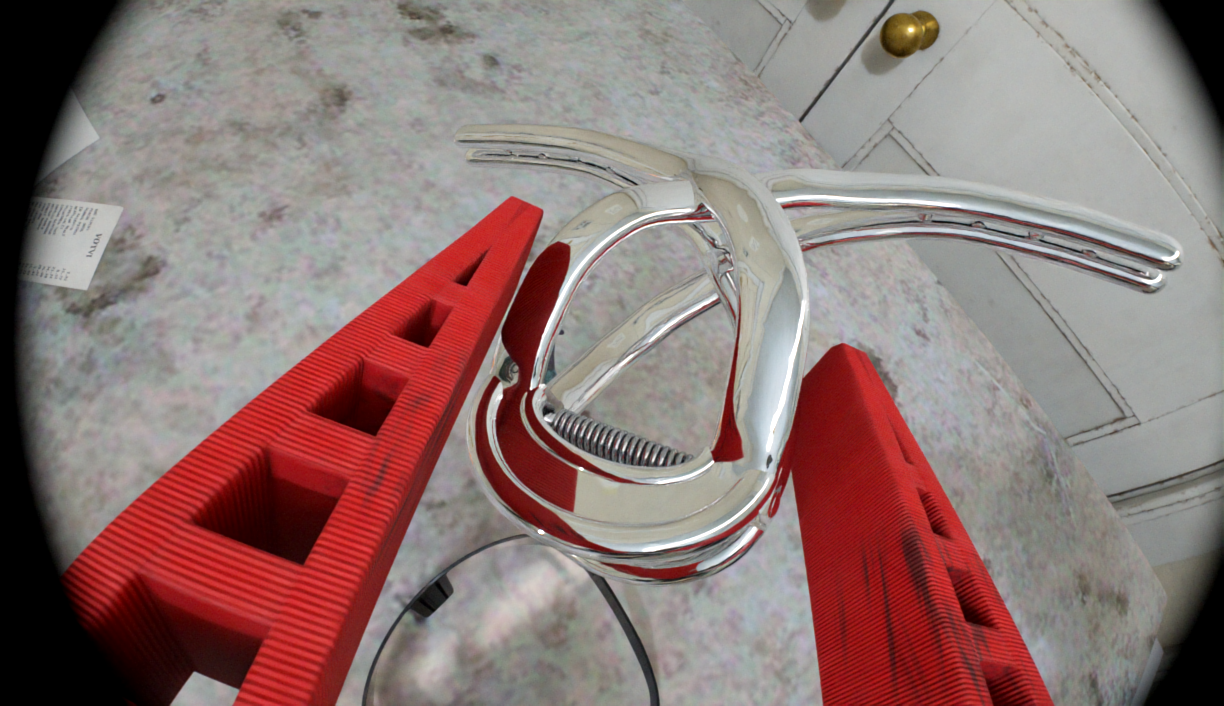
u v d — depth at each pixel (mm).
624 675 283
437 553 279
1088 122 481
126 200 294
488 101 425
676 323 79
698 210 64
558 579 294
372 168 363
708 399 376
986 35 512
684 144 481
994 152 564
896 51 530
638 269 404
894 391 440
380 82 398
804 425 68
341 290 321
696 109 509
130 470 242
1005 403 484
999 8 490
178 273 290
